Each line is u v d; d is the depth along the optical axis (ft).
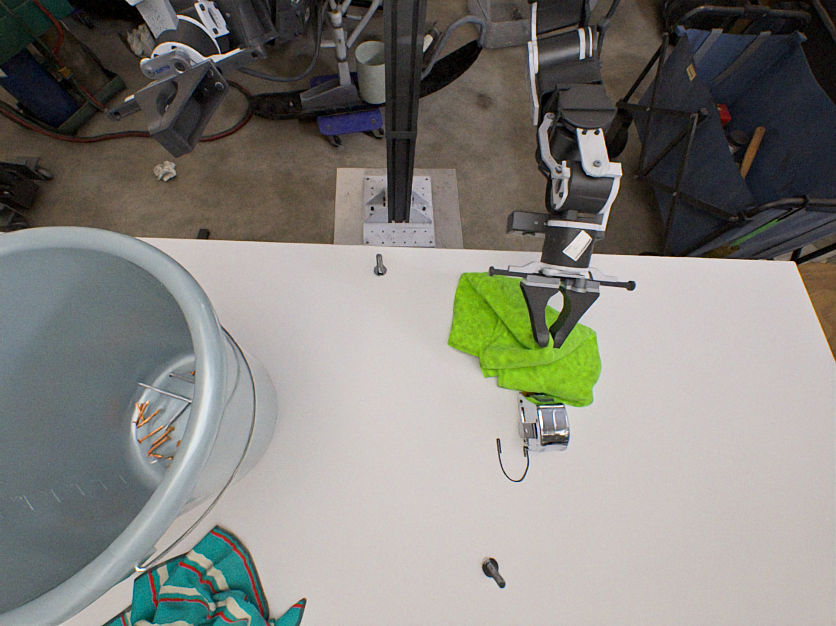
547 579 1.438
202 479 0.944
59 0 4.236
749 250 3.964
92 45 5.846
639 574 1.461
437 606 1.387
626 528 1.517
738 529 1.539
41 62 4.723
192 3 1.151
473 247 4.905
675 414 1.697
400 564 1.428
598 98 1.270
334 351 1.714
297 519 1.463
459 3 6.739
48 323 1.112
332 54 6.076
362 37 6.265
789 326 1.892
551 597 1.417
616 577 1.453
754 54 4.227
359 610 1.370
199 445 0.742
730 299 1.930
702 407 1.716
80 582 0.648
